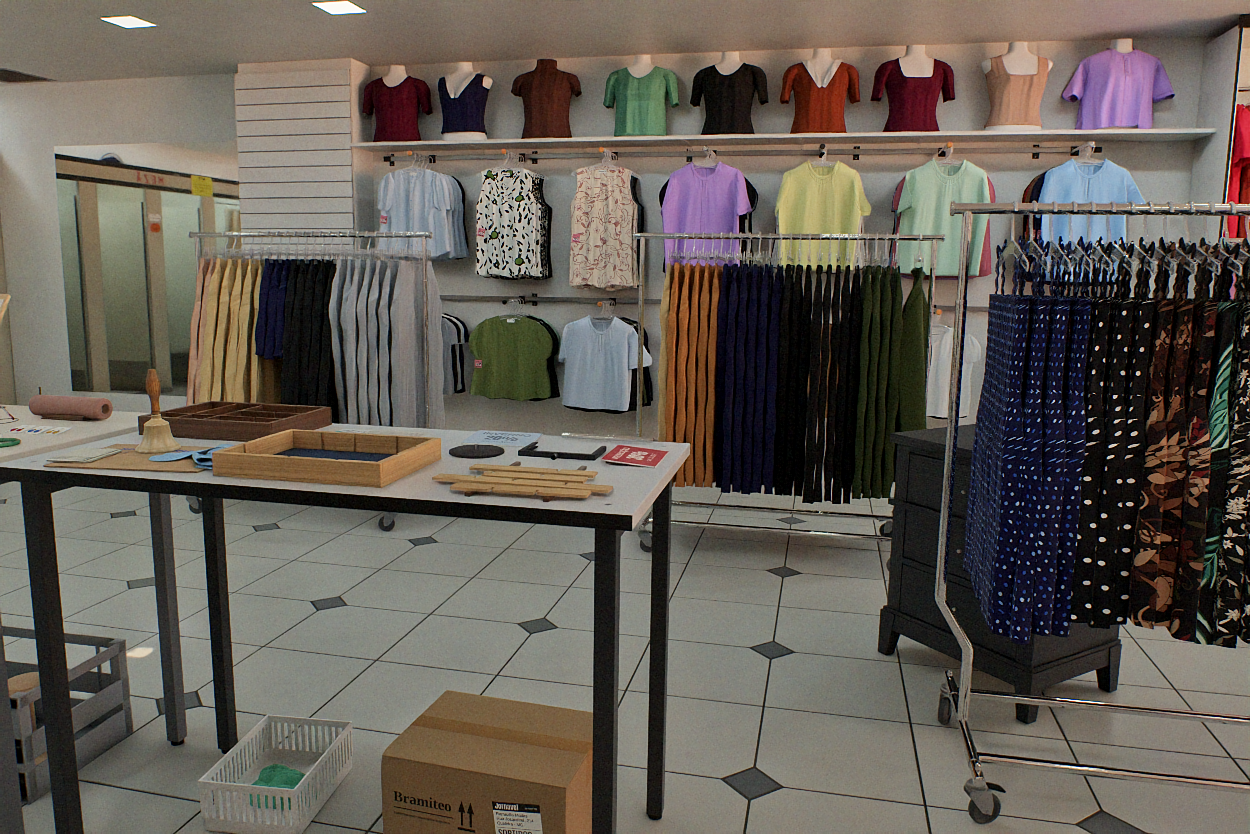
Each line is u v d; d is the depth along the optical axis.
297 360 4.141
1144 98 4.772
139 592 3.357
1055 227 4.868
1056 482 1.902
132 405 6.790
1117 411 1.882
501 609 3.253
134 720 2.410
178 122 6.350
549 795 1.724
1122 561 1.903
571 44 5.323
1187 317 1.832
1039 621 1.930
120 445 1.803
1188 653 2.929
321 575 3.581
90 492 4.819
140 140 6.440
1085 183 4.781
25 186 6.720
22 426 1.976
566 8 4.584
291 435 1.783
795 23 4.798
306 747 2.293
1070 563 1.920
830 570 3.727
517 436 1.935
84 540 3.978
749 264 5.470
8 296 2.240
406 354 4.152
